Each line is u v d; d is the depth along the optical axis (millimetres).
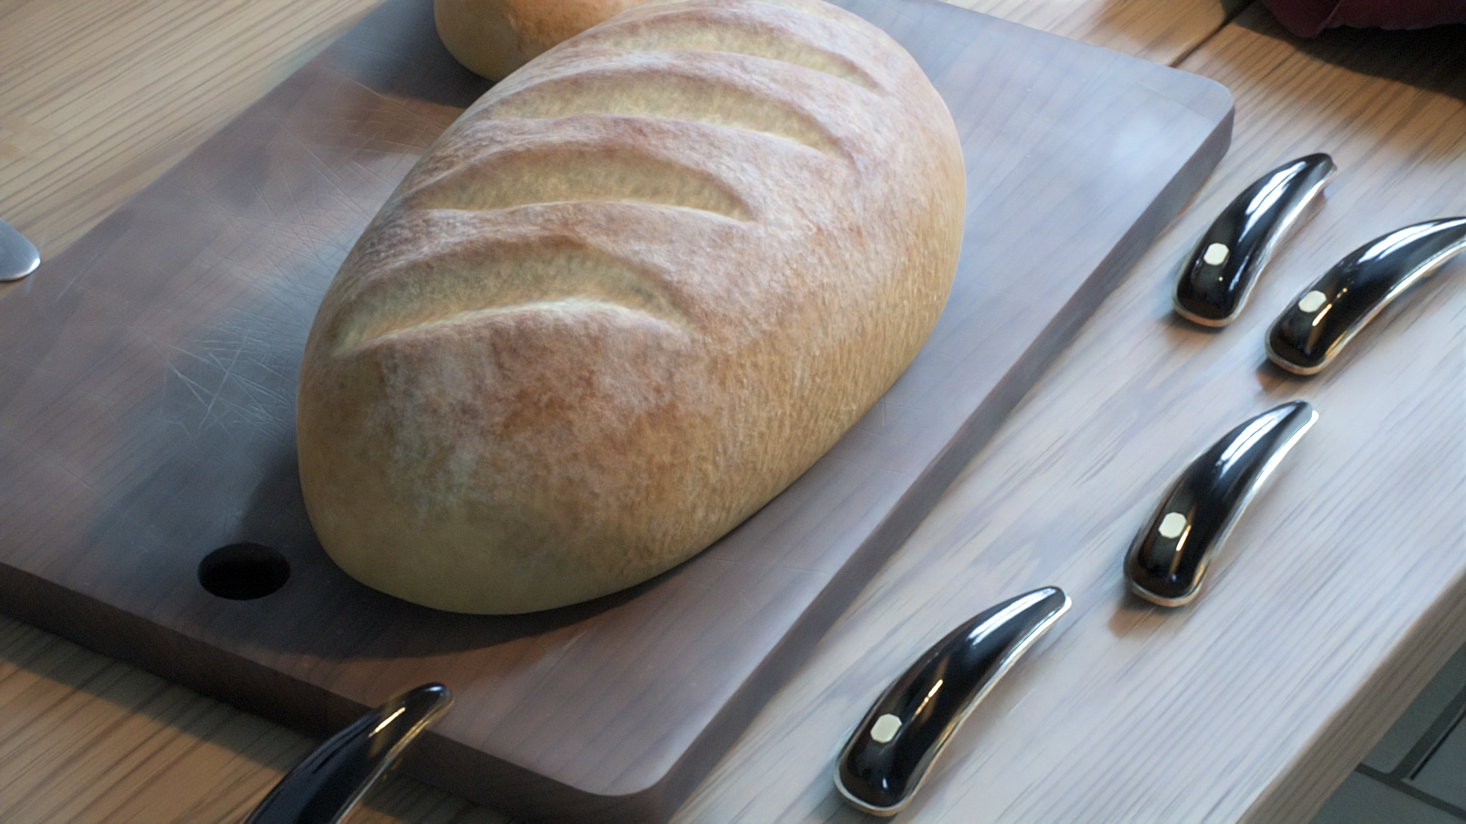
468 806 806
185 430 886
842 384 863
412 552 815
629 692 812
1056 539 892
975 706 825
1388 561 890
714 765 815
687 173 844
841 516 867
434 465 807
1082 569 883
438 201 845
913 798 813
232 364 910
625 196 842
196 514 859
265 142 996
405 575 819
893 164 884
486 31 1005
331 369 824
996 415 921
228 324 924
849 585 860
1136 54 1087
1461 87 1078
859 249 863
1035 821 808
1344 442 930
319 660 817
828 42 907
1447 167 1041
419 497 809
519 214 830
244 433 886
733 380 827
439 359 809
